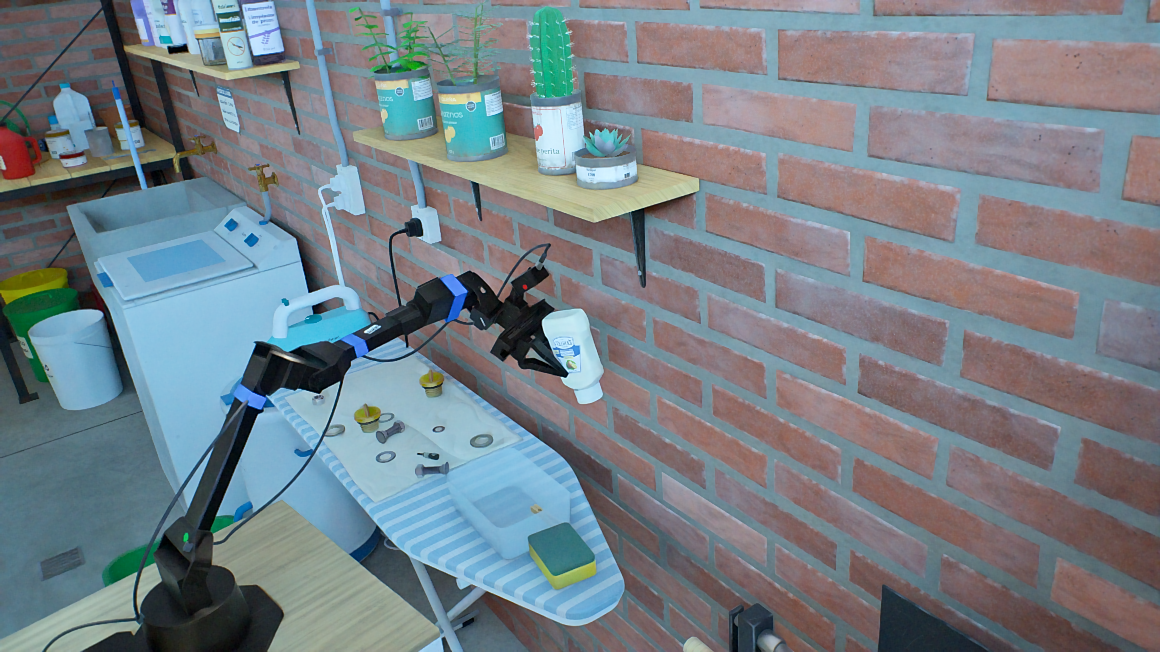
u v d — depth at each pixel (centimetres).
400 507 148.7
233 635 119.9
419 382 182.0
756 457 127.5
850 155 97.6
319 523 256.1
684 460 143.0
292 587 132.7
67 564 292.4
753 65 104.9
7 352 388.0
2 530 305.9
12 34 433.4
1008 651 100.2
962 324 92.3
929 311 95.2
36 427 374.3
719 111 112.3
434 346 221.5
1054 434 87.3
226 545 143.7
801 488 121.2
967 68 83.0
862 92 93.8
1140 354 77.9
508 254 172.2
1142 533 82.9
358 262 249.8
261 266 272.9
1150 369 77.8
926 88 87.0
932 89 86.5
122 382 407.8
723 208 116.9
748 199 112.9
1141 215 74.5
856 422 108.8
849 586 119.6
